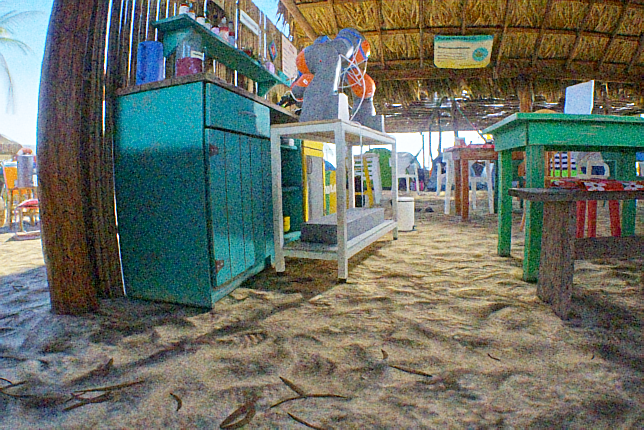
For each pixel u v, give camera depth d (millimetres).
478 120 13887
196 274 1324
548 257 1185
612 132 1303
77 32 1085
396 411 692
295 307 1353
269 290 1565
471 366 849
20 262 1929
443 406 695
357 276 1752
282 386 811
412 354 952
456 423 629
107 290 1330
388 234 2887
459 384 771
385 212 4442
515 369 795
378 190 5707
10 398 607
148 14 1541
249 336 1102
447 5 5264
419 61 6417
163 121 1309
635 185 933
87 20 1120
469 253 2098
